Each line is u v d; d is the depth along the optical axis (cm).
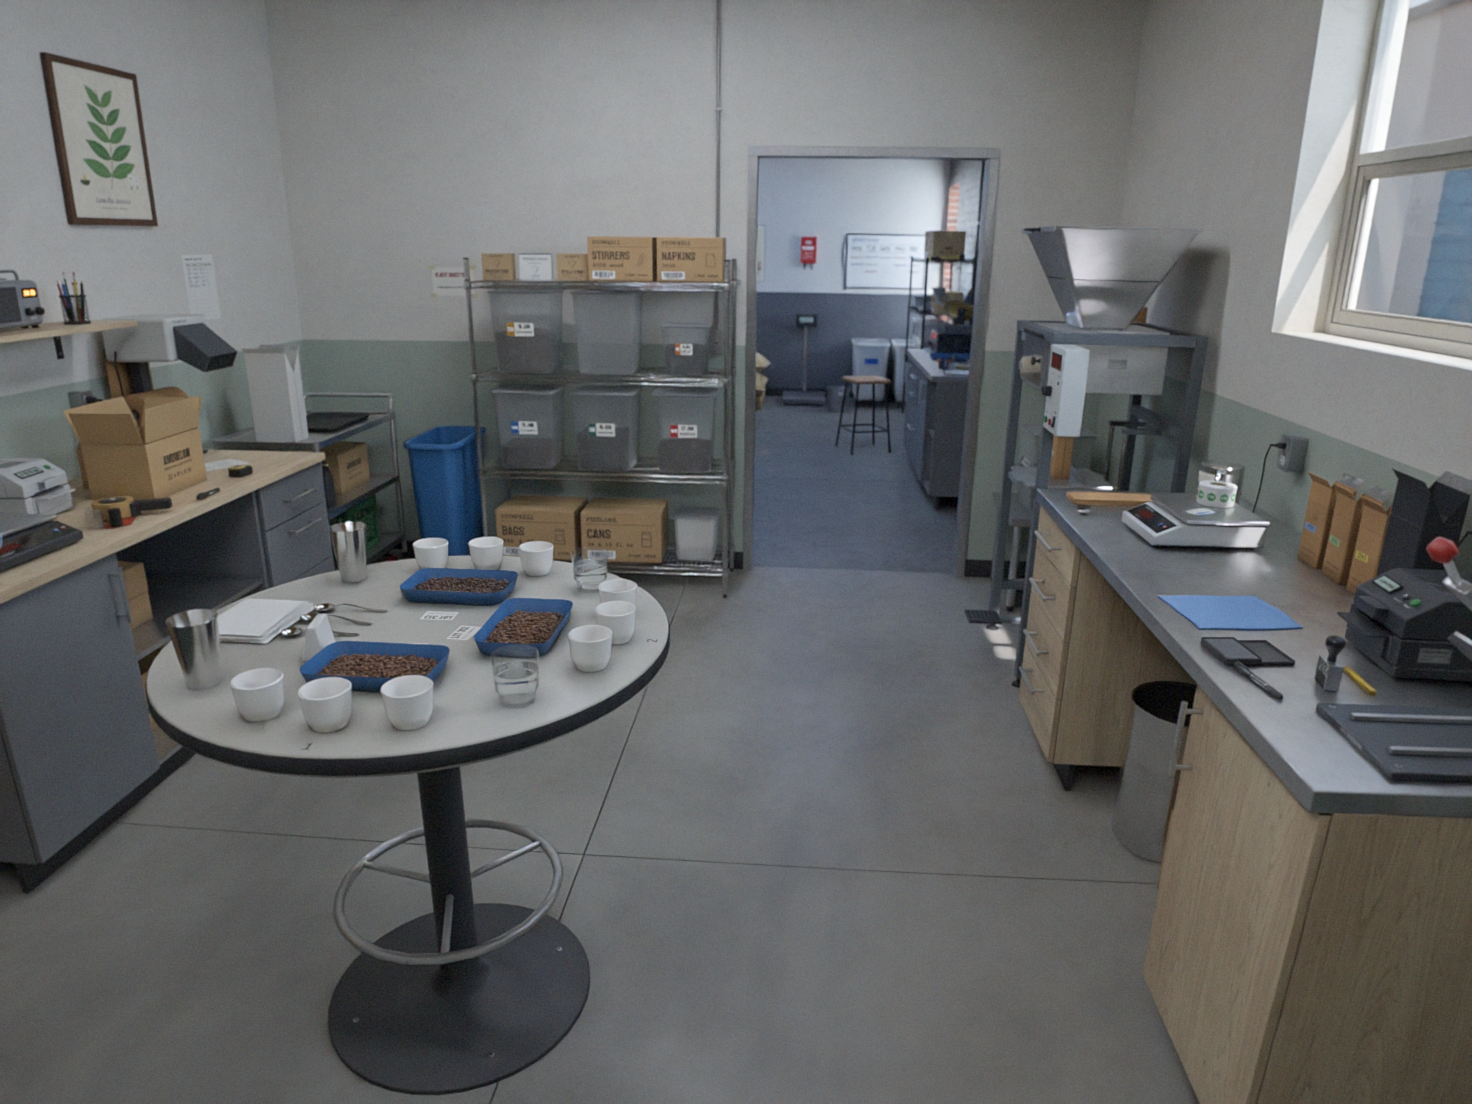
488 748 150.1
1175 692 280.8
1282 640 196.3
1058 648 293.9
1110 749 298.8
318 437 423.0
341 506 424.1
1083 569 281.2
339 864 263.6
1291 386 281.6
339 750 145.6
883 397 1034.7
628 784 306.1
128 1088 190.0
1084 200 442.9
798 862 268.0
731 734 338.5
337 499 443.2
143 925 237.3
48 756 245.2
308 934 236.1
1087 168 438.5
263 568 349.0
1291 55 284.1
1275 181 293.8
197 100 396.7
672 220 459.8
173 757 307.4
